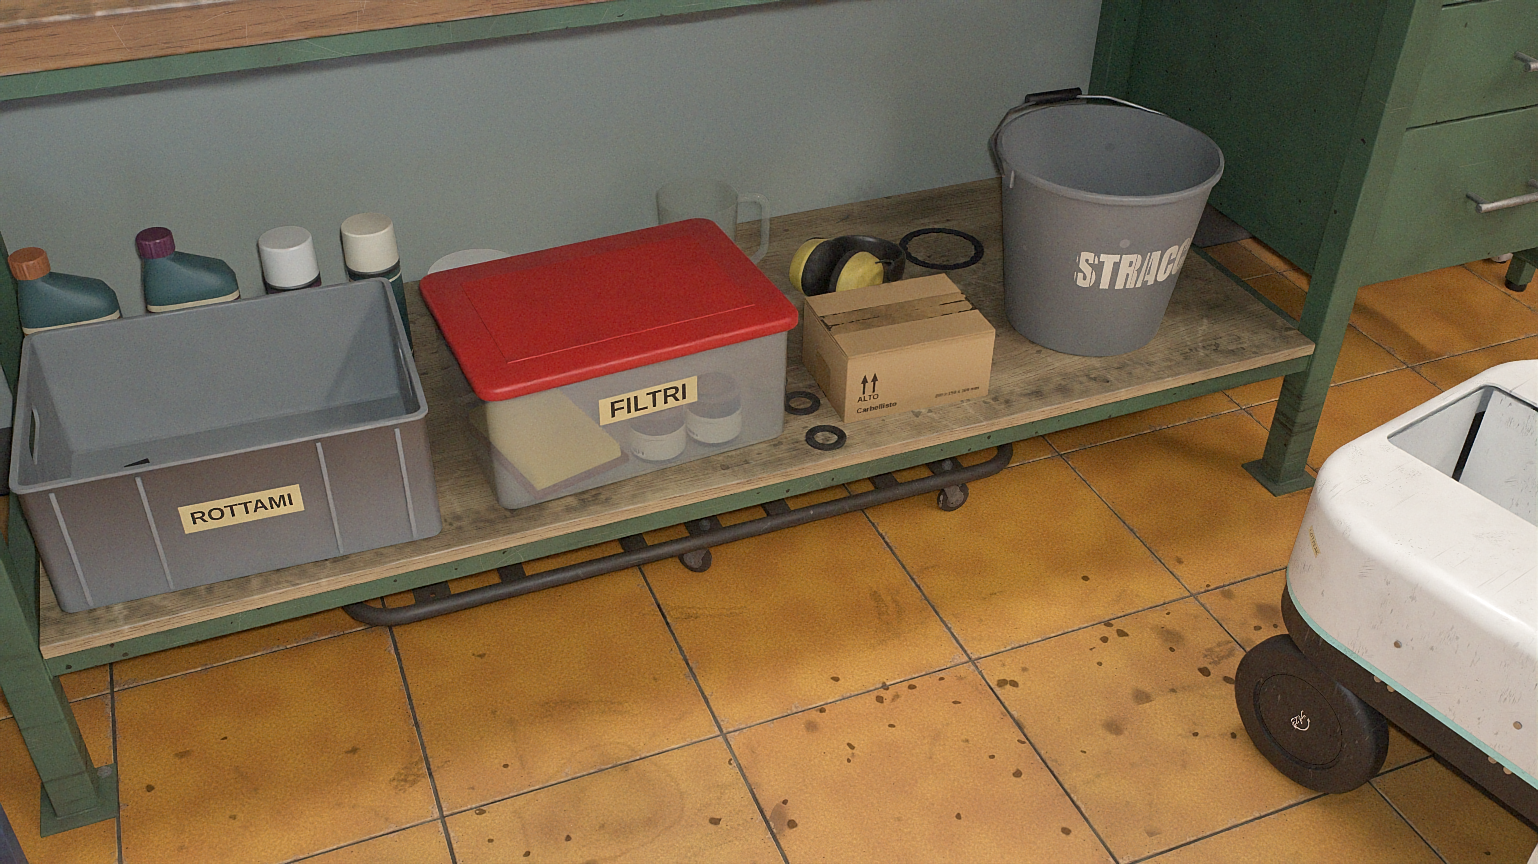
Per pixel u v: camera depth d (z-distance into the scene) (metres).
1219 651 1.816
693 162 2.171
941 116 2.295
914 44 2.202
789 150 2.223
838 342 1.748
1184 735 1.701
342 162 1.963
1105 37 2.250
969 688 1.760
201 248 1.956
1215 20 2.069
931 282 1.869
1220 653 1.814
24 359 1.572
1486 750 1.379
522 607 1.868
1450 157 1.881
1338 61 1.862
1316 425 2.043
